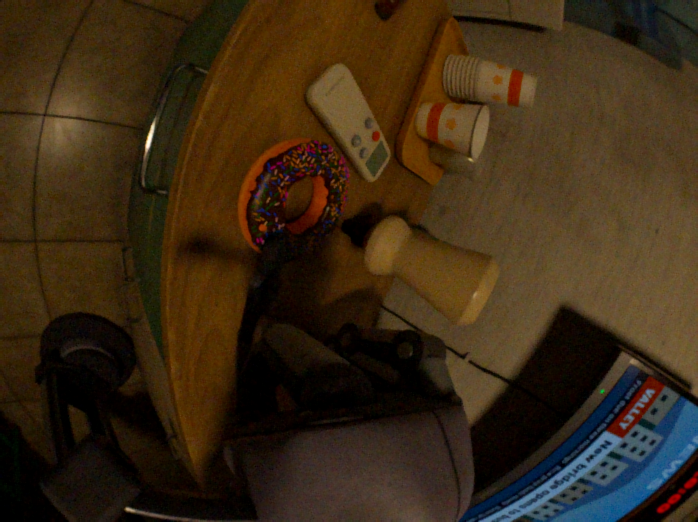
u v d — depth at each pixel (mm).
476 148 300
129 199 520
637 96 193
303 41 134
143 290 304
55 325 378
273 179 147
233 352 224
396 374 78
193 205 137
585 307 308
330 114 172
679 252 174
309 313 310
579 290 317
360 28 160
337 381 51
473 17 379
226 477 329
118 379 580
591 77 255
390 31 185
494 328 410
